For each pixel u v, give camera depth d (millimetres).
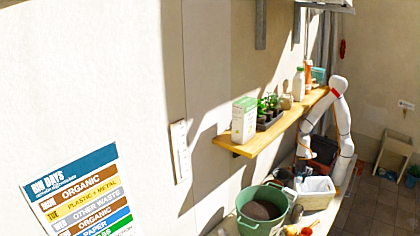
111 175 616
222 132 1011
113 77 553
